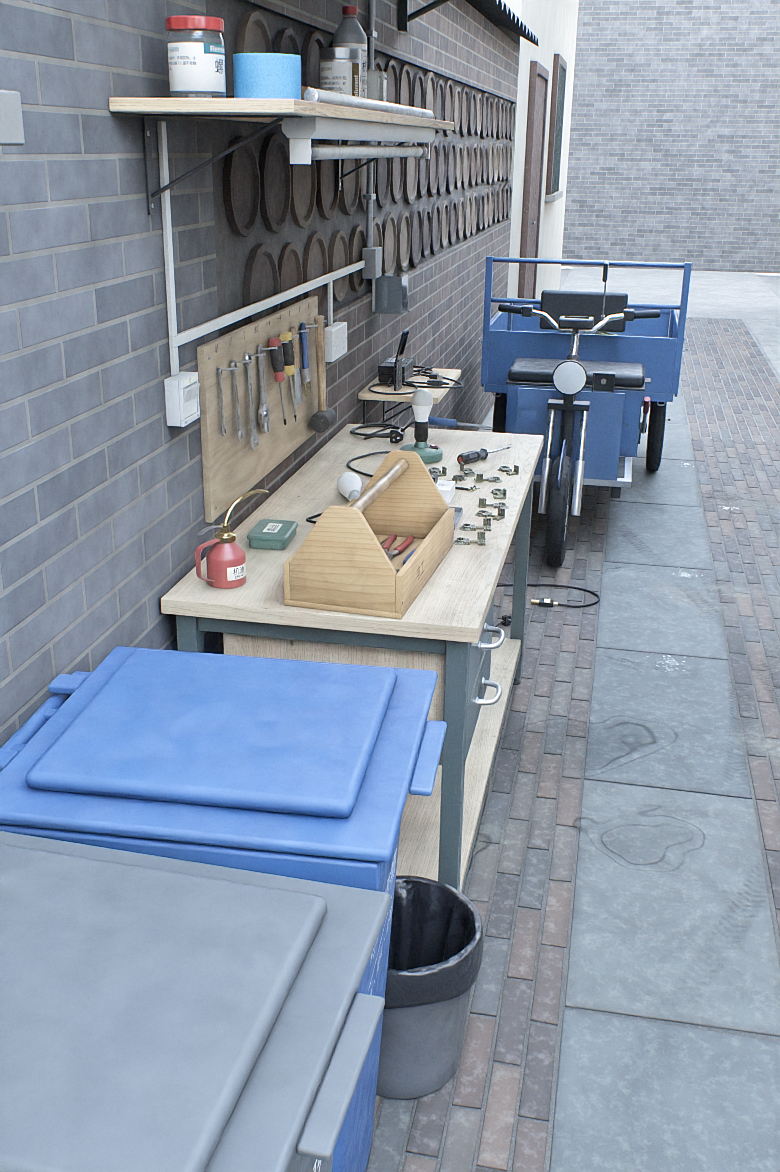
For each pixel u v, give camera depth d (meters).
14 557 1.612
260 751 1.379
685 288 5.224
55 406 1.691
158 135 1.962
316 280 3.006
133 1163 0.820
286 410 2.820
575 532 5.102
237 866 1.263
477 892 2.625
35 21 1.543
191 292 2.179
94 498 1.846
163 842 1.271
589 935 2.486
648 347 5.350
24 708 1.678
